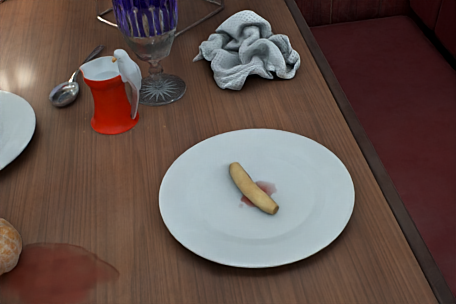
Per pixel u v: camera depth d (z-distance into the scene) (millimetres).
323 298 603
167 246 668
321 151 750
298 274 628
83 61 960
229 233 666
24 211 723
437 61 1452
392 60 1467
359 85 1393
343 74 1432
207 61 962
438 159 1183
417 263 630
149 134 825
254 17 949
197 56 964
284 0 1113
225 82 895
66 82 918
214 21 1063
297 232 657
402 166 1173
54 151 808
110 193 739
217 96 885
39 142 825
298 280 622
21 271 651
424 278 615
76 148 810
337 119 827
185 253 658
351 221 681
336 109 844
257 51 925
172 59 973
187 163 749
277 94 880
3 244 618
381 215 685
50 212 719
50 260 661
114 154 796
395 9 1653
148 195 732
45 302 618
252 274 631
